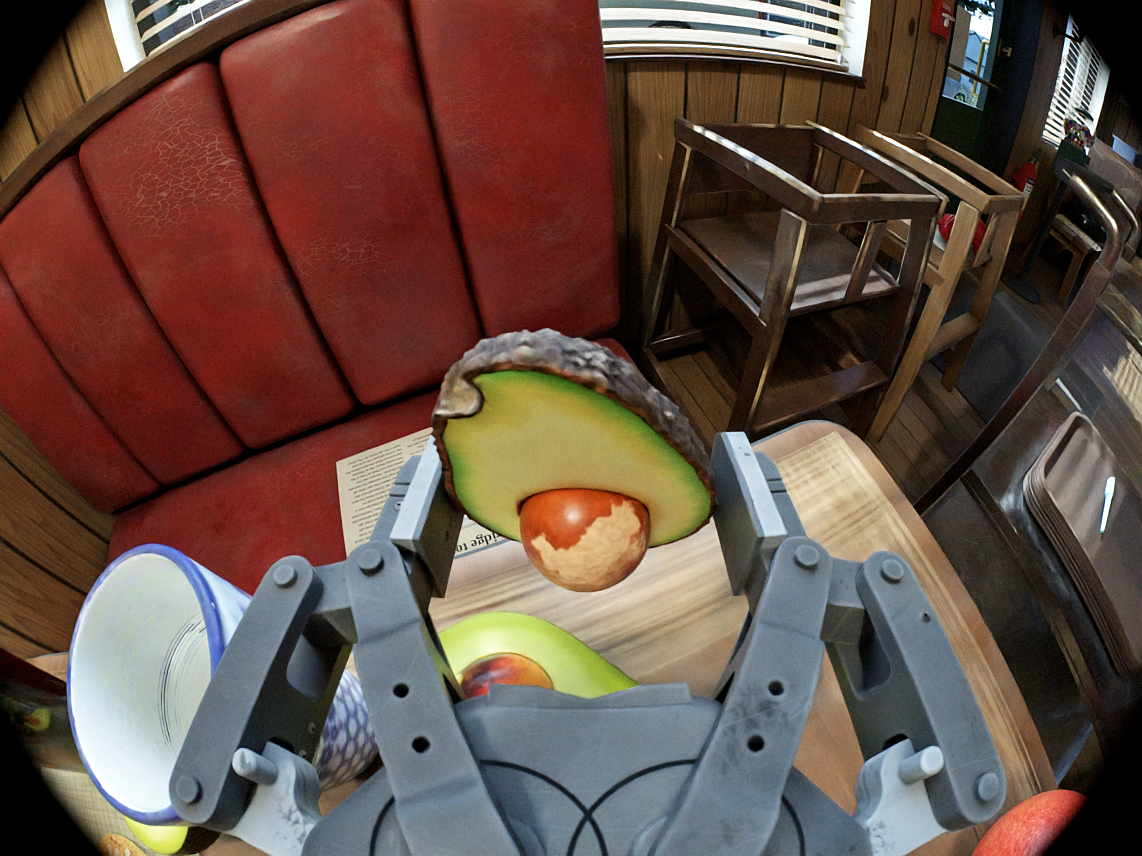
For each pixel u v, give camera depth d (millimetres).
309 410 614
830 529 203
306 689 71
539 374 61
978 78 885
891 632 59
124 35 263
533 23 370
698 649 175
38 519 373
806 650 55
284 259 472
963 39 813
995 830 67
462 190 493
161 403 487
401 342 603
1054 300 1537
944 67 764
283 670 60
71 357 361
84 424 427
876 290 698
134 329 402
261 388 554
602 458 83
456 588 201
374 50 335
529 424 73
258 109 323
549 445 79
